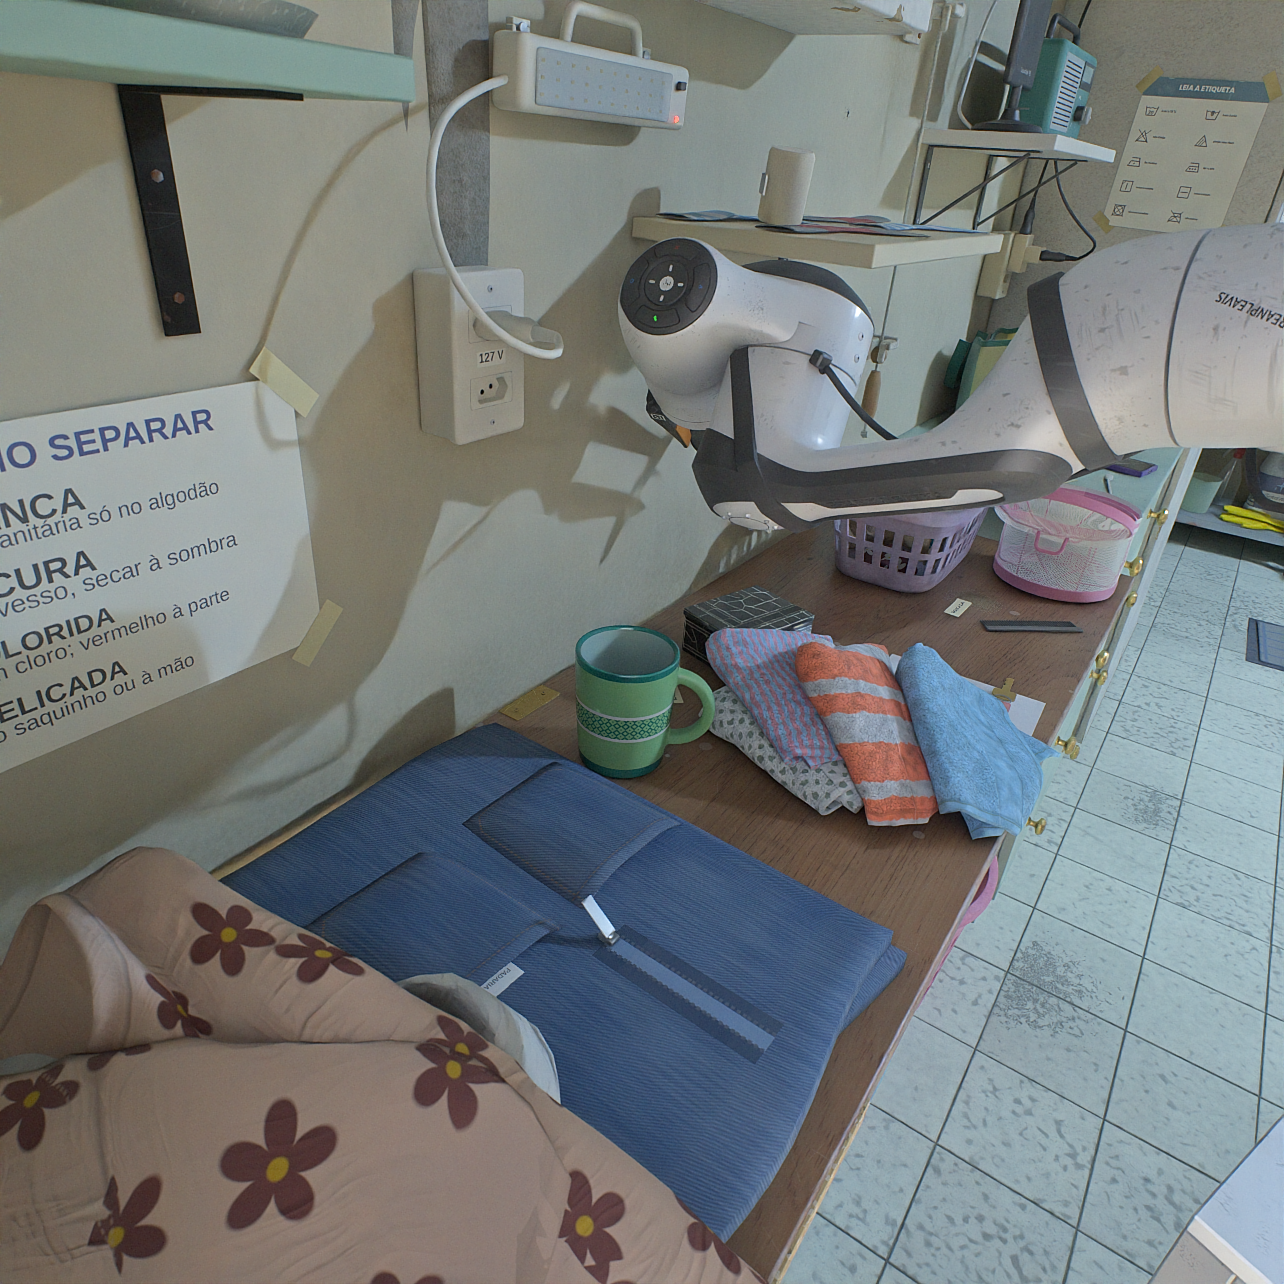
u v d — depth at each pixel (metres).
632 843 0.633
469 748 0.745
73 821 0.545
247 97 0.397
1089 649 1.045
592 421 0.845
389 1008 0.373
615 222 0.778
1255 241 0.414
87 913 0.385
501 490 0.771
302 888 0.594
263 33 0.343
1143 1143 1.310
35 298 0.438
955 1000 1.517
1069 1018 1.498
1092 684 2.017
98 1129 0.339
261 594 0.599
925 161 1.306
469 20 0.586
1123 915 1.721
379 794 0.682
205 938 0.382
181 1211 0.321
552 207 0.709
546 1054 0.455
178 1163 0.330
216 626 0.578
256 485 0.568
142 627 0.536
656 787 0.762
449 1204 0.342
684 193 0.848
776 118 0.940
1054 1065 1.417
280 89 0.370
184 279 0.488
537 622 0.879
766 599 0.984
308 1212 0.331
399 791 0.686
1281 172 1.514
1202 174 1.573
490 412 0.669
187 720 0.588
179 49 0.320
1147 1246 1.182
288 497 0.591
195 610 0.562
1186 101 1.550
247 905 0.389
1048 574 1.234
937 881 0.682
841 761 0.759
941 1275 1.134
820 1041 0.513
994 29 1.363
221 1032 0.372
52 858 0.541
